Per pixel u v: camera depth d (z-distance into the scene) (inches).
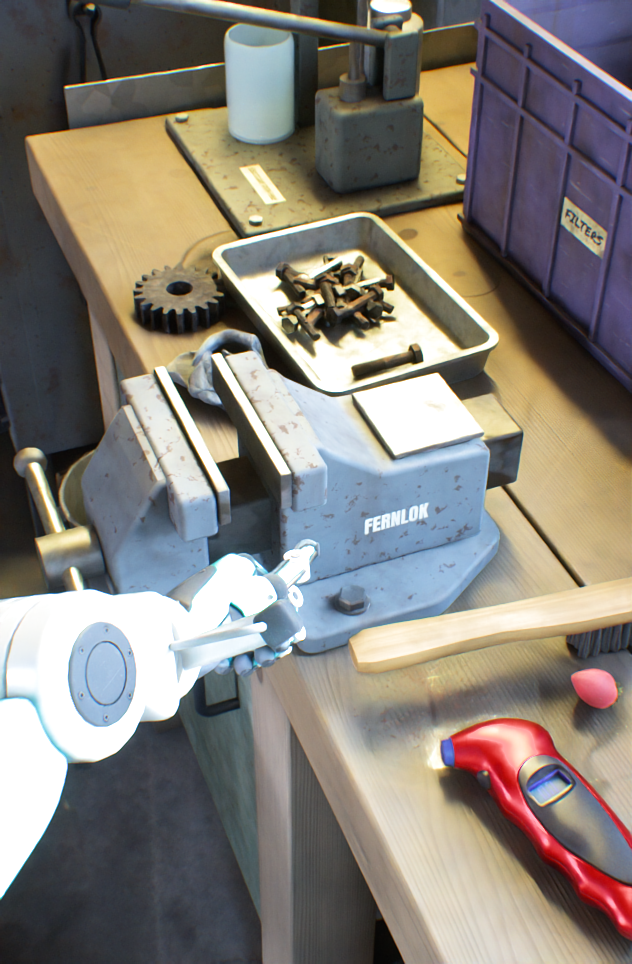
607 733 29.85
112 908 63.45
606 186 37.81
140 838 66.35
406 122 46.79
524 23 39.26
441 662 31.37
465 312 40.54
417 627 29.92
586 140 38.15
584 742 29.64
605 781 28.85
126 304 43.02
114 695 17.42
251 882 53.99
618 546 34.52
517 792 27.39
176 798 68.15
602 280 39.00
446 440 31.57
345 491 30.76
